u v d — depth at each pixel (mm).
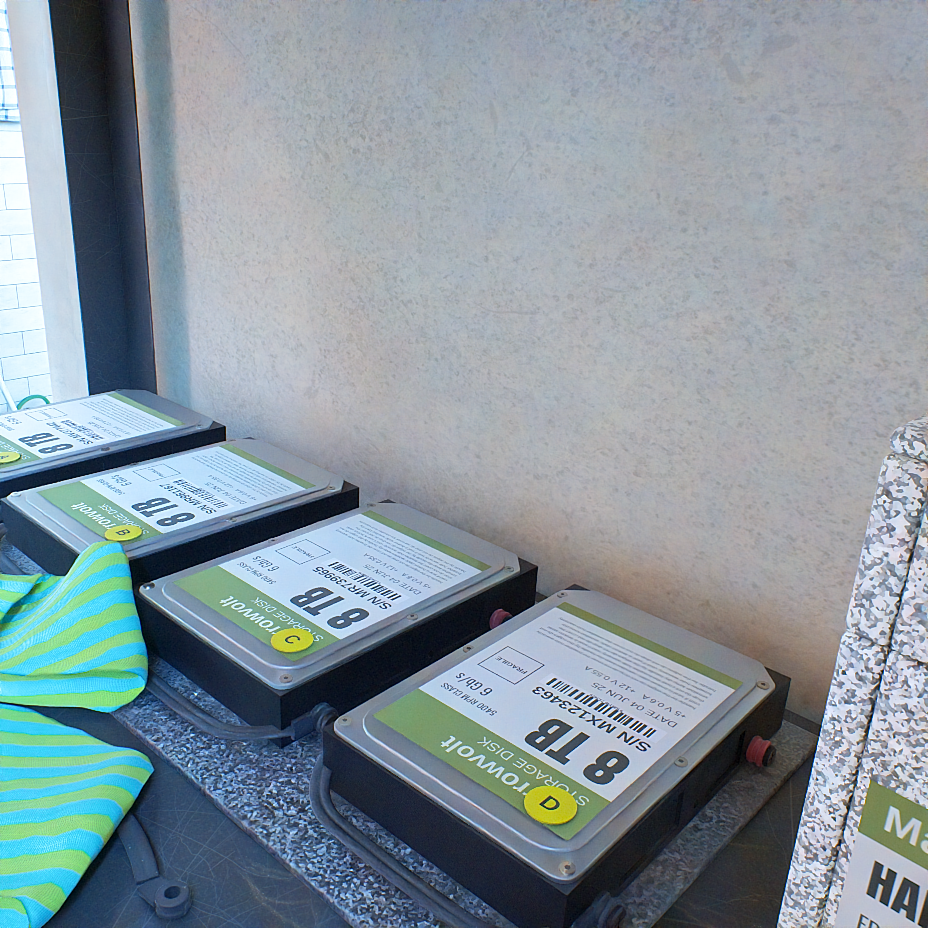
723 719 333
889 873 223
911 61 325
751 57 361
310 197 551
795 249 367
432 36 462
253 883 290
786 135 359
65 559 433
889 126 334
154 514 459
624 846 280
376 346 544
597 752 310
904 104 329
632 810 288
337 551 433
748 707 340
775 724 364
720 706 338
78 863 279
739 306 388
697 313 401
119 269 671
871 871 226
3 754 332
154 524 448
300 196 557
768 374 386
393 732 314
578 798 289
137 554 423
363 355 553
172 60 610
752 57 360
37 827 293
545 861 267
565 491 474
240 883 290
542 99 428
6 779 319
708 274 394
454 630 405
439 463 531
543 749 310
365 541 444
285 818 311
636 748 313
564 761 305
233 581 402
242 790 322
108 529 441
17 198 2928
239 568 413
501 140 449
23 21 703
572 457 466
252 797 319
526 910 271
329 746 319
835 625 393
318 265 561
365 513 473
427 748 307
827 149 350
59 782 316
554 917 264
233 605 384
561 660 359
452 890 287
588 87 411
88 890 284
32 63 709
